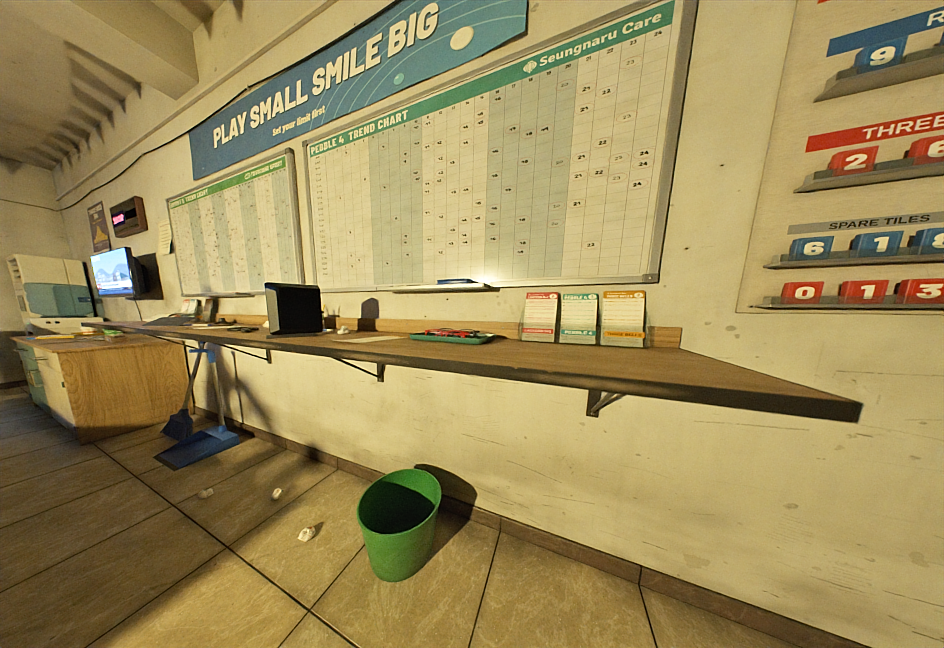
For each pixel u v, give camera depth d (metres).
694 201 0.495
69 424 1.280
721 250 0.489
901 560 0.449
